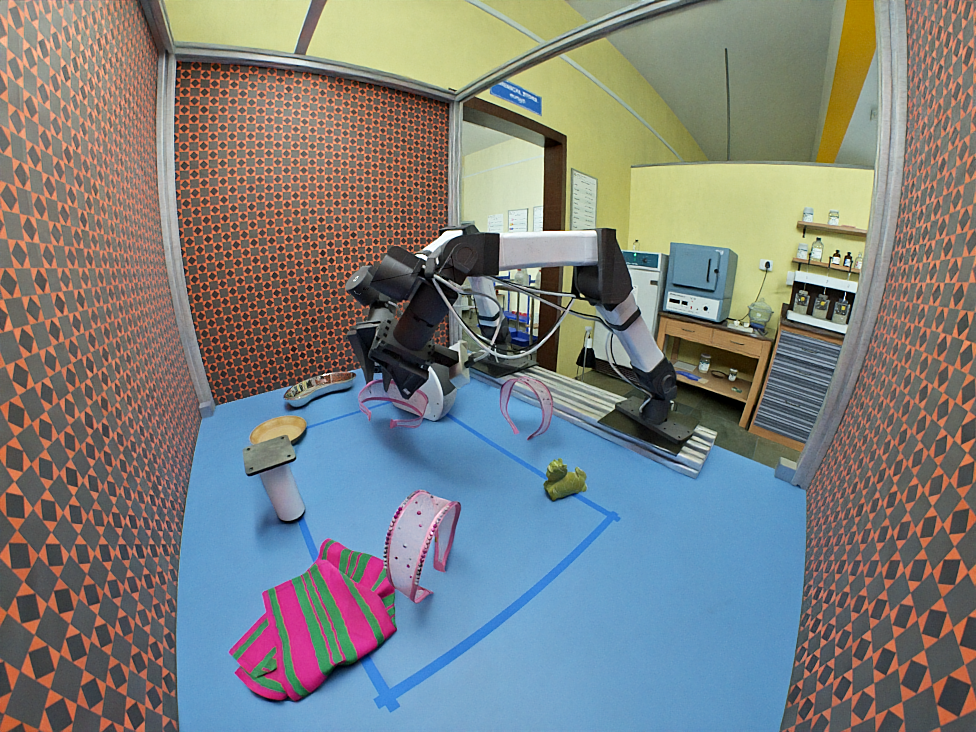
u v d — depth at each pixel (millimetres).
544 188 2289
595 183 2403
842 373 376
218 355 755
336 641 252
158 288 499
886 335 271
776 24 1179
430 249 687
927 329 171
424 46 1178
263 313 823
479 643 281
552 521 467
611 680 230
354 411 800
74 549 127
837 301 1491
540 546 420
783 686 173
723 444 1832
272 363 882
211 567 313
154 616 192
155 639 174
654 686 215
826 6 827
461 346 550
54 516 119
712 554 366
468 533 444
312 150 755
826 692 120
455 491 535
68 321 184
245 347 809
